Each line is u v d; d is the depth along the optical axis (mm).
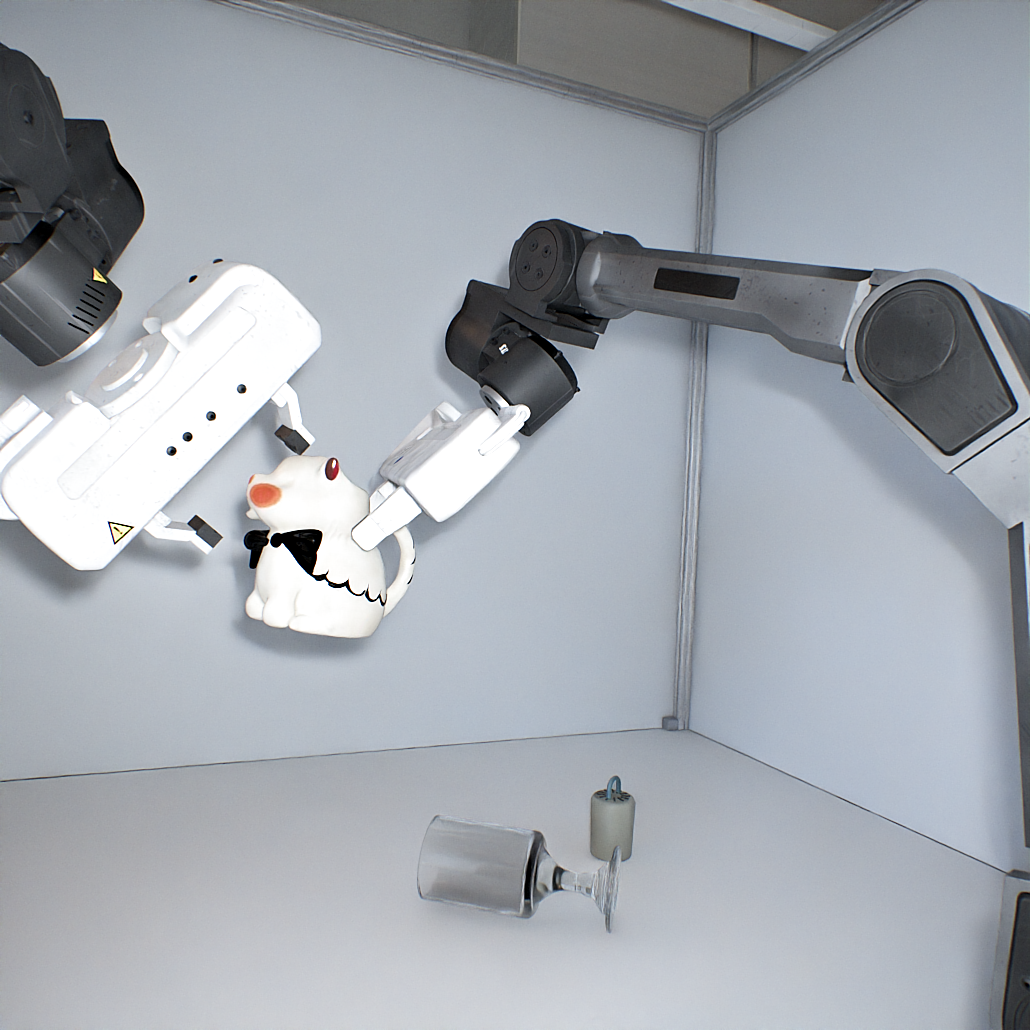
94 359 996
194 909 694
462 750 1173
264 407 1078
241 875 760
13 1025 535
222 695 1067
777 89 1193
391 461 644
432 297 1166
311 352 510
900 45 1003
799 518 1131
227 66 1047
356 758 1115
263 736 1090
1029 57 852
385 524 549
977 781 875
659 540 1332
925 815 931
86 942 636
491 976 616
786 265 434
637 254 509
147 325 475
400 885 754
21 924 658
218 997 575
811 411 1117
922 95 971
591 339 592
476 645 1209
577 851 847
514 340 605
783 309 429
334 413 1115
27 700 978
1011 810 840
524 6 1539
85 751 1005
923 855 877
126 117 1002
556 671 1263
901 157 996
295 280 1089
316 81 1092
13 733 973
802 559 1122
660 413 1326
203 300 451
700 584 1329
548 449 1247
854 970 647
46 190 376
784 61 1779
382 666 1152
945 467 350
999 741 854
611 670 1303
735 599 1248
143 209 479
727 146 1307
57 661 990
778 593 1163
